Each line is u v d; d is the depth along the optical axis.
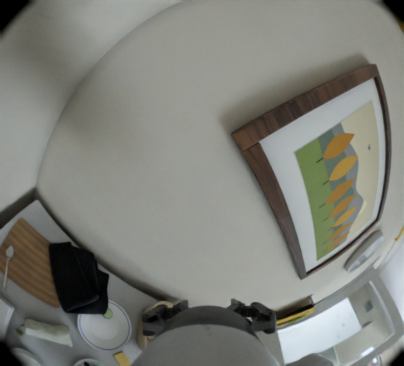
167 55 0.141
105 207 0.252
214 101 0.174
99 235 0.293
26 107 0.073
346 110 0.153
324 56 0.120
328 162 0.199
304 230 0.270
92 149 0.199
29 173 0.175
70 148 0.194
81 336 0.124
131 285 0.416
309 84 0.151
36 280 0.124
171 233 0.277
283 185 0.220
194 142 0.200
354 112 0.151
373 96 0.123
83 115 0.170
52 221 0.251
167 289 0.406
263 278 0.374
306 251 0.309
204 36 0.127
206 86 0.164
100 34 0.082
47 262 0.180
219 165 0.215
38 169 0.206
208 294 0.419
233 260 0.319
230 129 0.191
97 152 0.202
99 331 0.174
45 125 0.142
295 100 0.150
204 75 0.157
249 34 0.122
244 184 0.229
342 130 0.171
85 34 0.065
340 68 0.123
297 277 0.397
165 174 0.221
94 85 0.150
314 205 0.240
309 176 0.212
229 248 0.297
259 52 0.136
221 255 0.309
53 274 0.170
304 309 0.600
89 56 0.107
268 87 0.161
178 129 0.191
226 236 0.280
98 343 0.140
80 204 0.251
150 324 0.091
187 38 0.129
